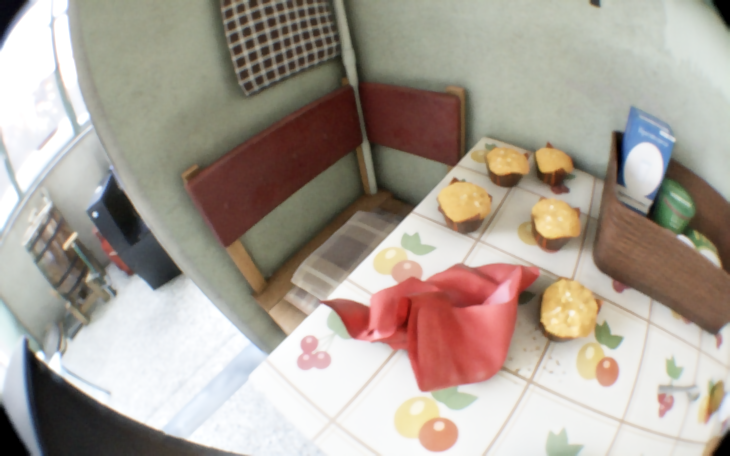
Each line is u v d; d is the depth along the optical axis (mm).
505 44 474
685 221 276
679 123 280
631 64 304
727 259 203
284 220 821
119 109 362
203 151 556
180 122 485
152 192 490
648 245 253
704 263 176
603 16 283
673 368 199
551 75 452
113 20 251
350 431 273
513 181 491
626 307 299
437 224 473
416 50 619
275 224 800
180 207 558
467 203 421
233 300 769
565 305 279
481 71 555
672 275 236
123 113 373
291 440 855
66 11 154
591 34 330
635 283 302
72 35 210
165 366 1090
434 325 297
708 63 126
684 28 135
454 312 316
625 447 162
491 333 284
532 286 365
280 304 765
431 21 538
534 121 548
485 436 243
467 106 640
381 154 950
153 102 418
